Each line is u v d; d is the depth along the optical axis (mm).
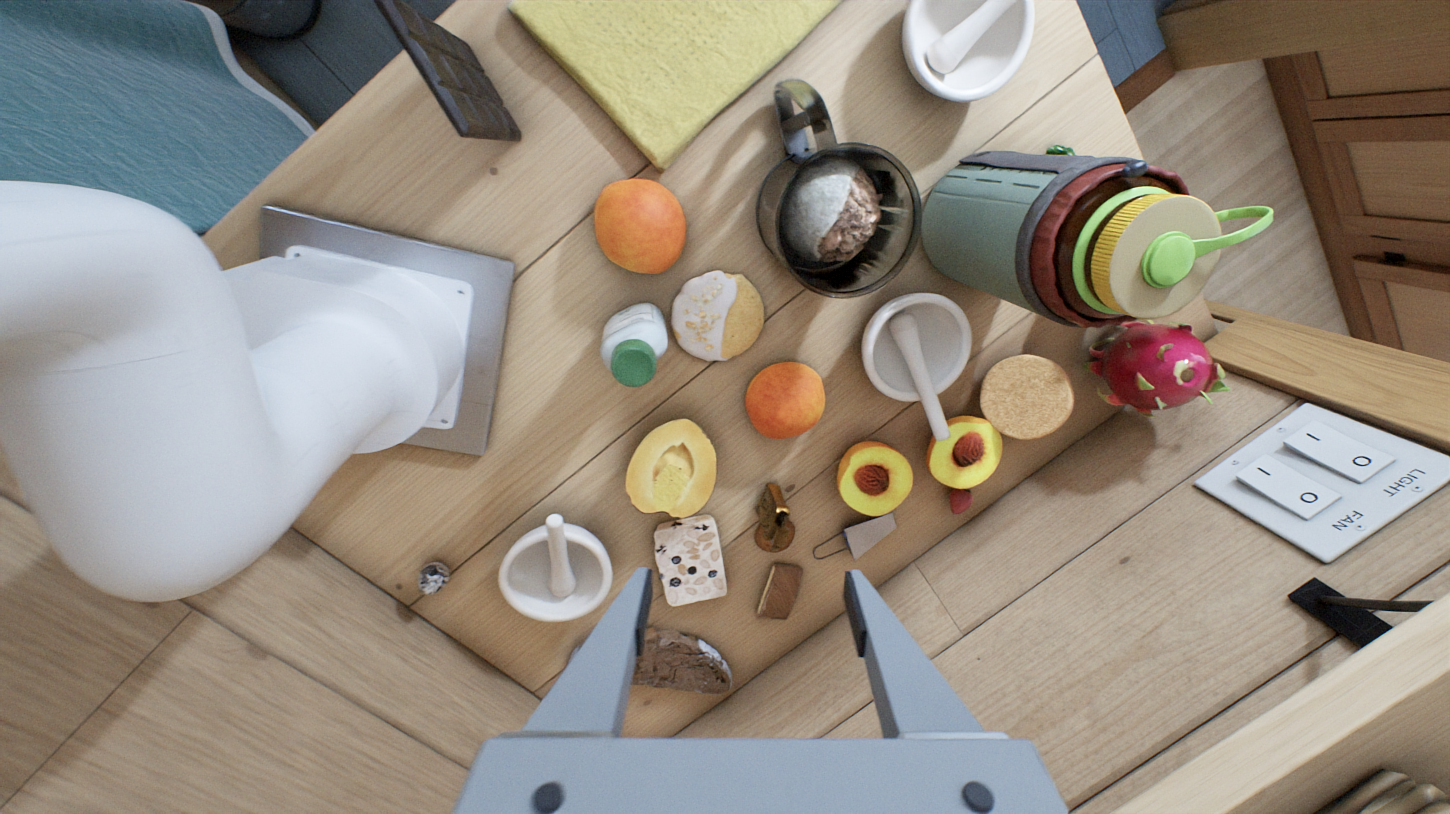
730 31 461
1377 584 418
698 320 533
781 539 563
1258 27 1211
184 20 770
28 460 225
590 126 477
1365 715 249
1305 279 1725
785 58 483
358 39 1166
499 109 427
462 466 560
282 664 470
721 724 693
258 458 272
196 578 261
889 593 679
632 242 471
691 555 619
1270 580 459
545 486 580
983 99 520
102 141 537
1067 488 632
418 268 484
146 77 660
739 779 130
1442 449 449
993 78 476
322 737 459
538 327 526
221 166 661
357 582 576
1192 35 1347
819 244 455
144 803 354
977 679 545
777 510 572
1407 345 1656
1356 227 1538
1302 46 1165
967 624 591
